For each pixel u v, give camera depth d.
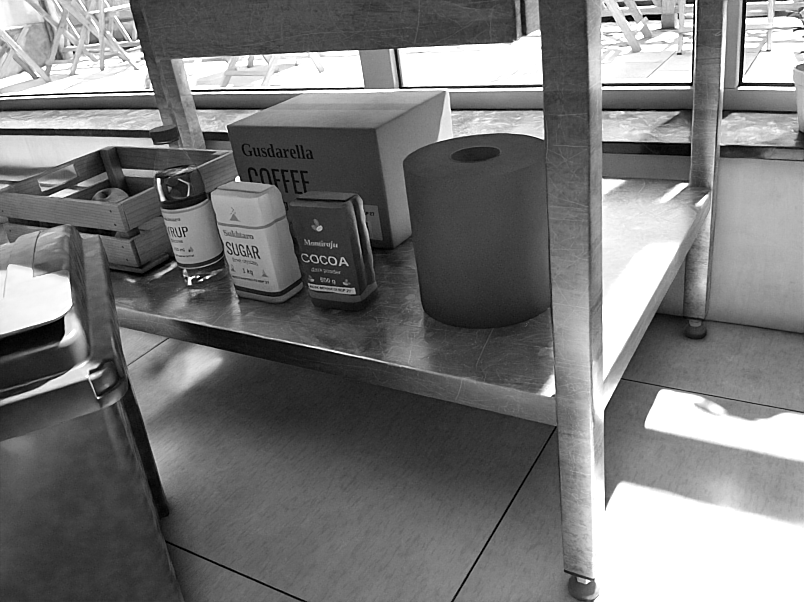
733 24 1.335
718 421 1.153
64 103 2.430
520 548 0.980
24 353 0.644
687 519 0.985
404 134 1.148
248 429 1.299
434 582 0.949
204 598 0.975
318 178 1.177
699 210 1.152
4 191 1.320
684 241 1.071
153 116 2.096
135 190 1.544
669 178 1.325
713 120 1.169
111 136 2.033
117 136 2.020
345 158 1.130
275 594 0.965
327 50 0.708
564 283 0.693
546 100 0.618
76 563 0.755
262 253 1.013
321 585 0.969
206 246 1.114
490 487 1.089
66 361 0.660
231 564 1.022
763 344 1.322
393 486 1.118
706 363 1.294
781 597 0.855
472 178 0.819
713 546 0.939
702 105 1.167
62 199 1.220
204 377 1.476
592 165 0.635
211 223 1.115
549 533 0.996
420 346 0.895
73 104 2.408
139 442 1.058
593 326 0.708
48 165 2.287
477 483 1.100
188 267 1.122
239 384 1.435
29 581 0.741
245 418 1.330
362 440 1.228
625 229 1.122
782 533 0.940
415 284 1.049
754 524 0.961
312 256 0.981
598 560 0.864
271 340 0.965
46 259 0.747
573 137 0.621
